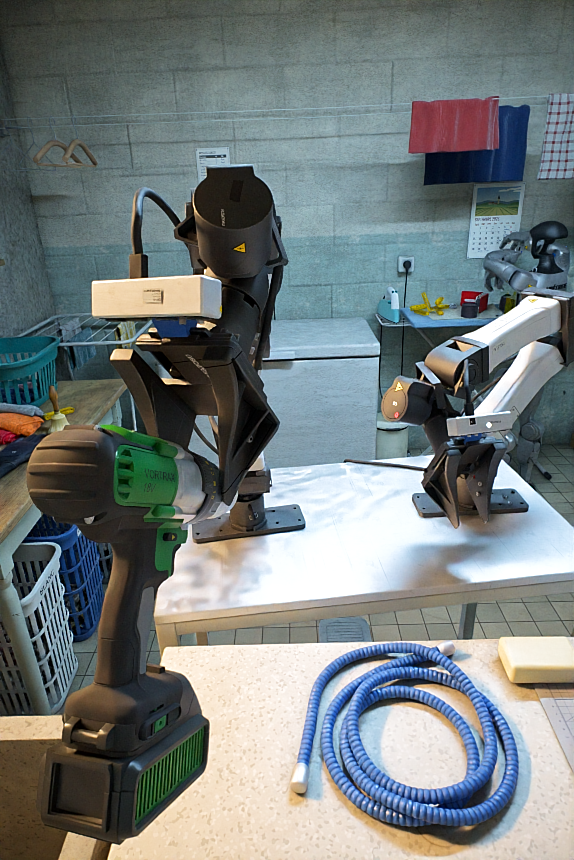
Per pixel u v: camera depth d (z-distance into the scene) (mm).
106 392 2138
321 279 2910
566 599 2095
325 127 2615
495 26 2446
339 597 800
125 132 2629
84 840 581
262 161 2677
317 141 2640
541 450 3244
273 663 738
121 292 363
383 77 2531
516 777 574
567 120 2142
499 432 935
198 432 822
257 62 2507
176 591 823
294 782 572
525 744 619
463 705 668
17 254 2581
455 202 2748
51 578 1655
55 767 304
